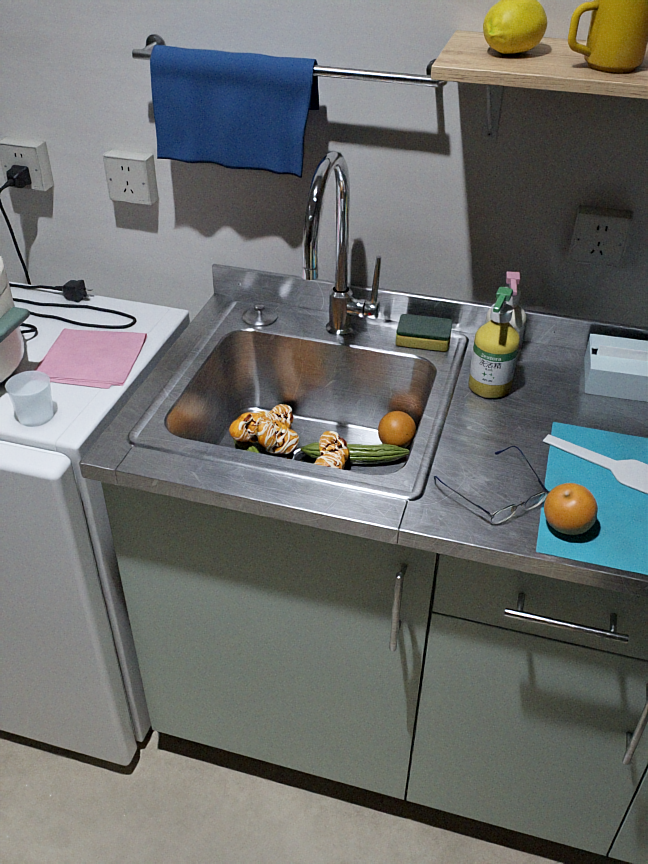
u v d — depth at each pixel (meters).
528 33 1.133
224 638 1.503
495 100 1.322
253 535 1.316
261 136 1.391
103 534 1.448
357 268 1.572
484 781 1.542
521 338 1.467
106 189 1.623
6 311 1.361
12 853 1.664
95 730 1.701
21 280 1.819
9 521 1.359
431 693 1.430
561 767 1.451
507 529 1.173
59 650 1.554
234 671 1.557
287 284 1.620
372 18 1.305
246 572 1.375
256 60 1.323
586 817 1.519
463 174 1.411
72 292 1.636
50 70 1.508
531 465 1.279
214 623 1.484
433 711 1.458
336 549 1.282
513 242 1.457
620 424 1.359
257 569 1.363
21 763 1.813
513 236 1.451
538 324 1.521
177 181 1.569
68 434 1.329
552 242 1.438
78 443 1.313
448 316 1.563
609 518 1.190
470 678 1.376
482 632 1.302
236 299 1.654
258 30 1.364
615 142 1.314
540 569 1.141
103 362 1.479
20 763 1.813
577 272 1.457
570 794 1.491
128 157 1.532
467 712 1.433
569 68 1.125
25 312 1.361
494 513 1.161
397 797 1.660
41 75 1.518
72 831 1.699
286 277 1.611
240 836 1.694
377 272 1.478
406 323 1.530
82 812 1.730
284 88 1.329
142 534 1.392
